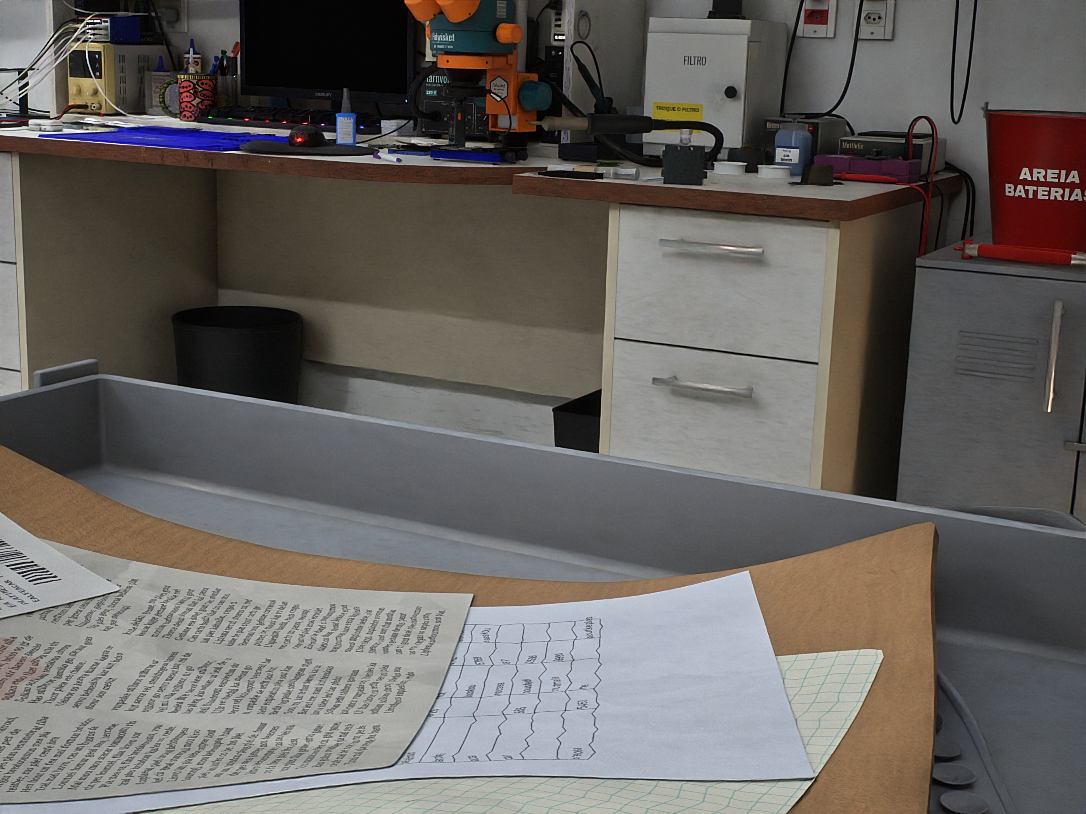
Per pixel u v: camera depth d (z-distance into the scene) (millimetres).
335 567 488
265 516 550
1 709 372
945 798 351
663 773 310
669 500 495
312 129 2909
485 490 525
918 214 2759
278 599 456
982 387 2482
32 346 3193
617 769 313
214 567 480
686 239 2481
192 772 334
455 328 3408
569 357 3293
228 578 469
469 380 3416
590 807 287
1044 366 2432
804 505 474
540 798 291
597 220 3204
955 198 2943
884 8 2928
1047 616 447
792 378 2443
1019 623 451
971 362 2482
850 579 411
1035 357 2436
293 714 373
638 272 2529
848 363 2499
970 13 2868
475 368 3403
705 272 2476
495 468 522
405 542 527
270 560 491
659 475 495
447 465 530
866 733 330
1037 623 448
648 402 2564
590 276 3235
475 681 396
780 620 407
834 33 2982
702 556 493
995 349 2459
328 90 3356
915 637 372
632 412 2581
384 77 3288
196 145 2922
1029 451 2467
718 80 2869
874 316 2596
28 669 393
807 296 2407
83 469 593
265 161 2786
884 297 2635
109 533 489
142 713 375
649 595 452
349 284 3513
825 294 2392
